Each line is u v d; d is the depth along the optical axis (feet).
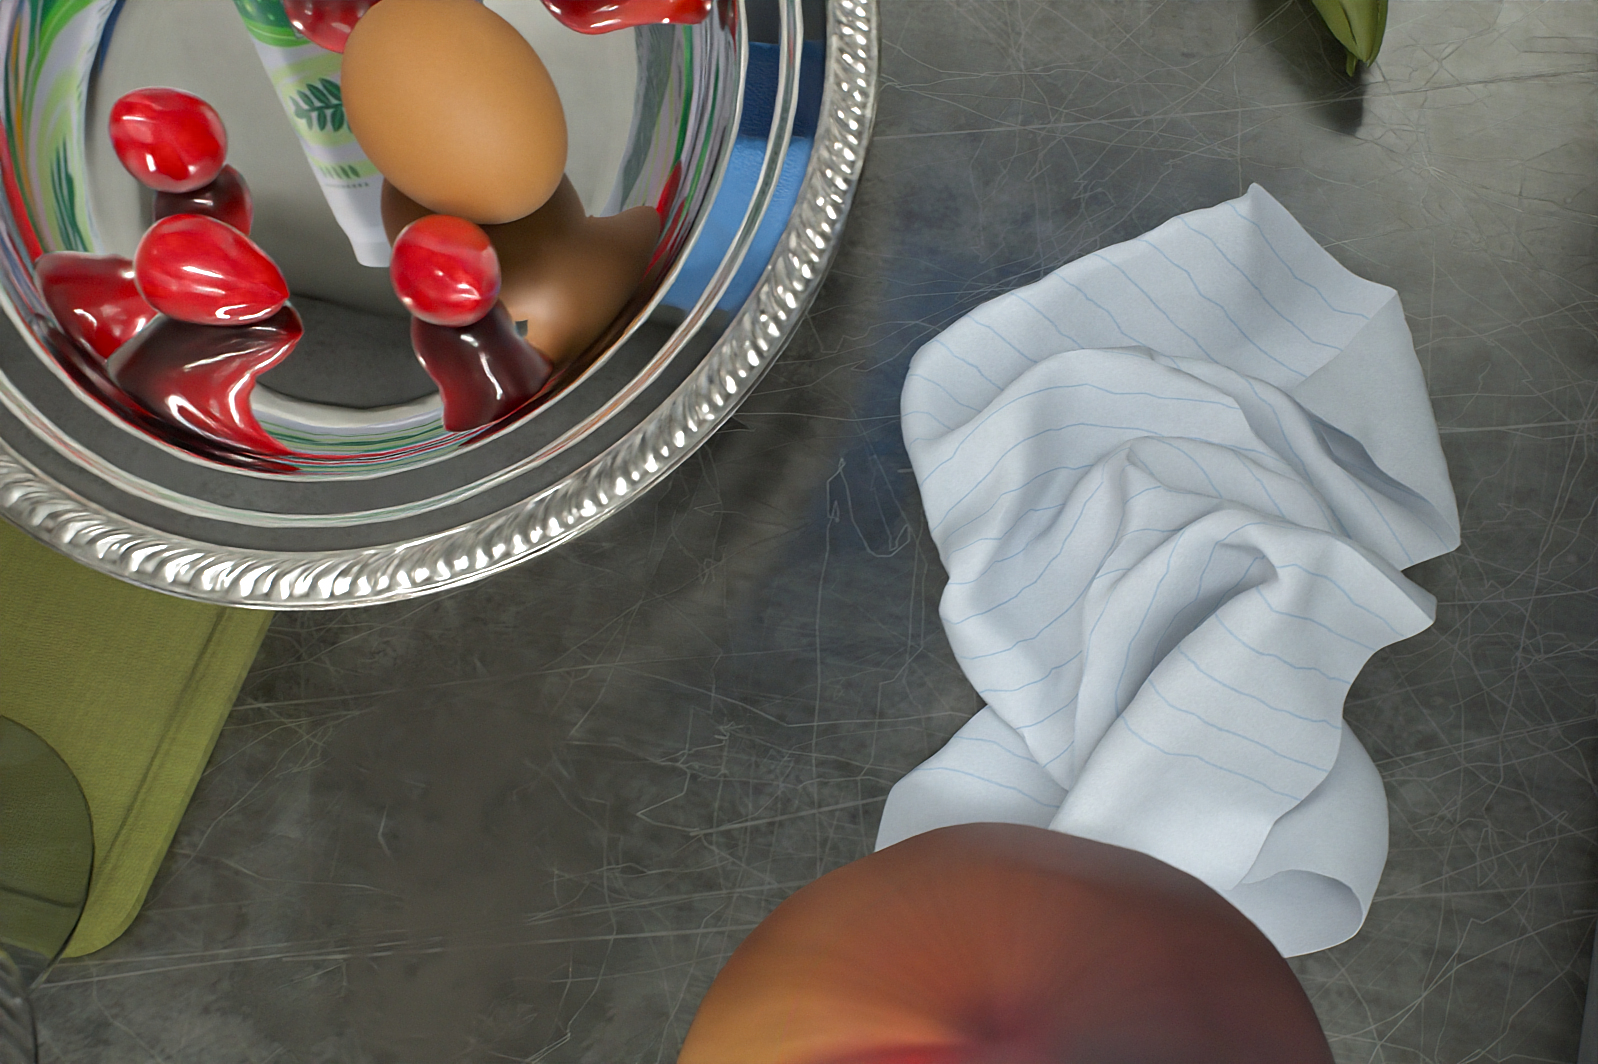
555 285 1.776
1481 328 1.727
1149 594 1.467
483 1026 1.525
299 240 1.811
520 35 1.763
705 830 1.580
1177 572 1.461
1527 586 1.626
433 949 1.552
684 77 1.838
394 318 1.771
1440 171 1.796
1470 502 1.660
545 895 1.563
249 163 1.850
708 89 1.810
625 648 1.648
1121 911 1.110
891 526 1.680
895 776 1.589
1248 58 1.859
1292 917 1.501
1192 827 1.506
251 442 1.710
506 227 1.804
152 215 1.832
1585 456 1.671
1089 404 1.621
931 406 1.642
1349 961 1.509
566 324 1.754
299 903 1.574
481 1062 1.514
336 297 1.784
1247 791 1.488
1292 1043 1.128
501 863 1.576
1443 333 1.727
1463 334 1.725
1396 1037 1.484
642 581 1.672
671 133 1.820
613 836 1.582
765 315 1.637
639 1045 1.513
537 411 1.628
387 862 1.582
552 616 1.664
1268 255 1.699
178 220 1.735
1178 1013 1.078
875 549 1.672
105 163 1.856
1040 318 1.673
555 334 1.751
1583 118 1.810
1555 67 1.835
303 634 1.670
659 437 1.597
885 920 1.115
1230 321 1.700
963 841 1.173
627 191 1.809
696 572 1.673
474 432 1.699
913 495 1.691
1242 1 1.886
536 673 1.641
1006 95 1.857
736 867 1.566
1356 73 1.845
